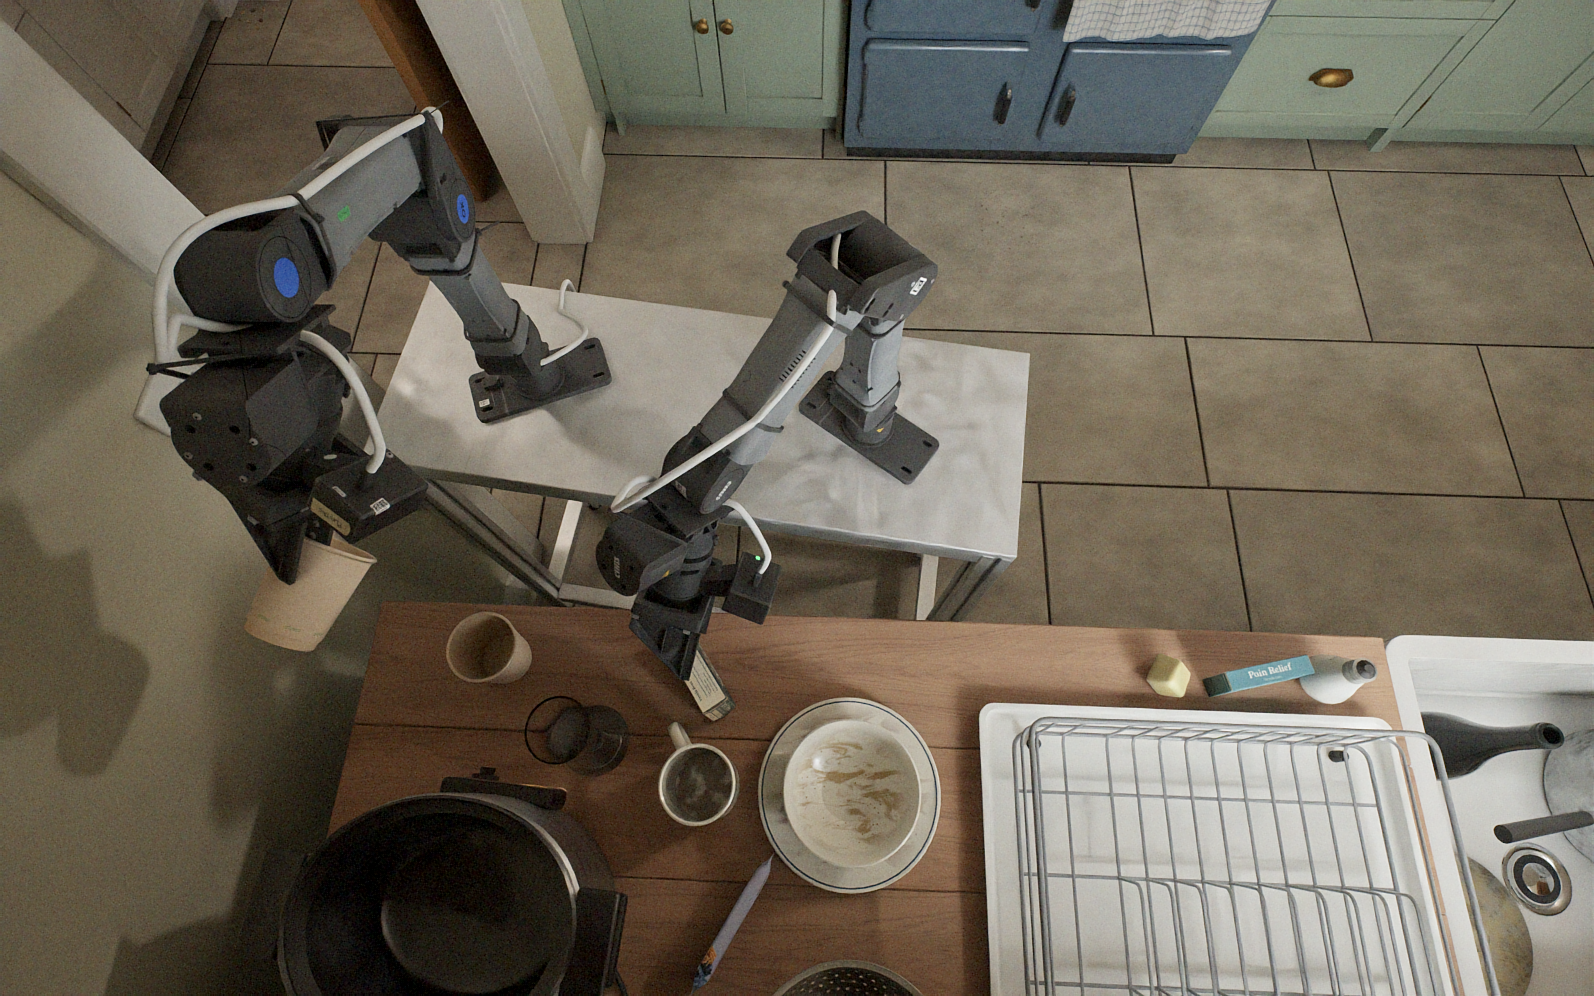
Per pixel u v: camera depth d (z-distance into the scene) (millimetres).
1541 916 1093
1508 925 1072
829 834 896
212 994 950
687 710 973
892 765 917
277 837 1057
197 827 918
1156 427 2106
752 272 2301
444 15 1664
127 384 806
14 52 666
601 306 1169
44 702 729
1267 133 2445
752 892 851
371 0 1794
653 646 870
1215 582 1951
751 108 2350
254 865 1015
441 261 793
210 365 537
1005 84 2108
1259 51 2120
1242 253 2307
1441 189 2383
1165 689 951
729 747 956
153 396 827
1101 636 1000
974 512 1045
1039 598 1941
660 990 865
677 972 871
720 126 2504
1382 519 2006
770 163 2447
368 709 977
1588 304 2231
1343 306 2237
